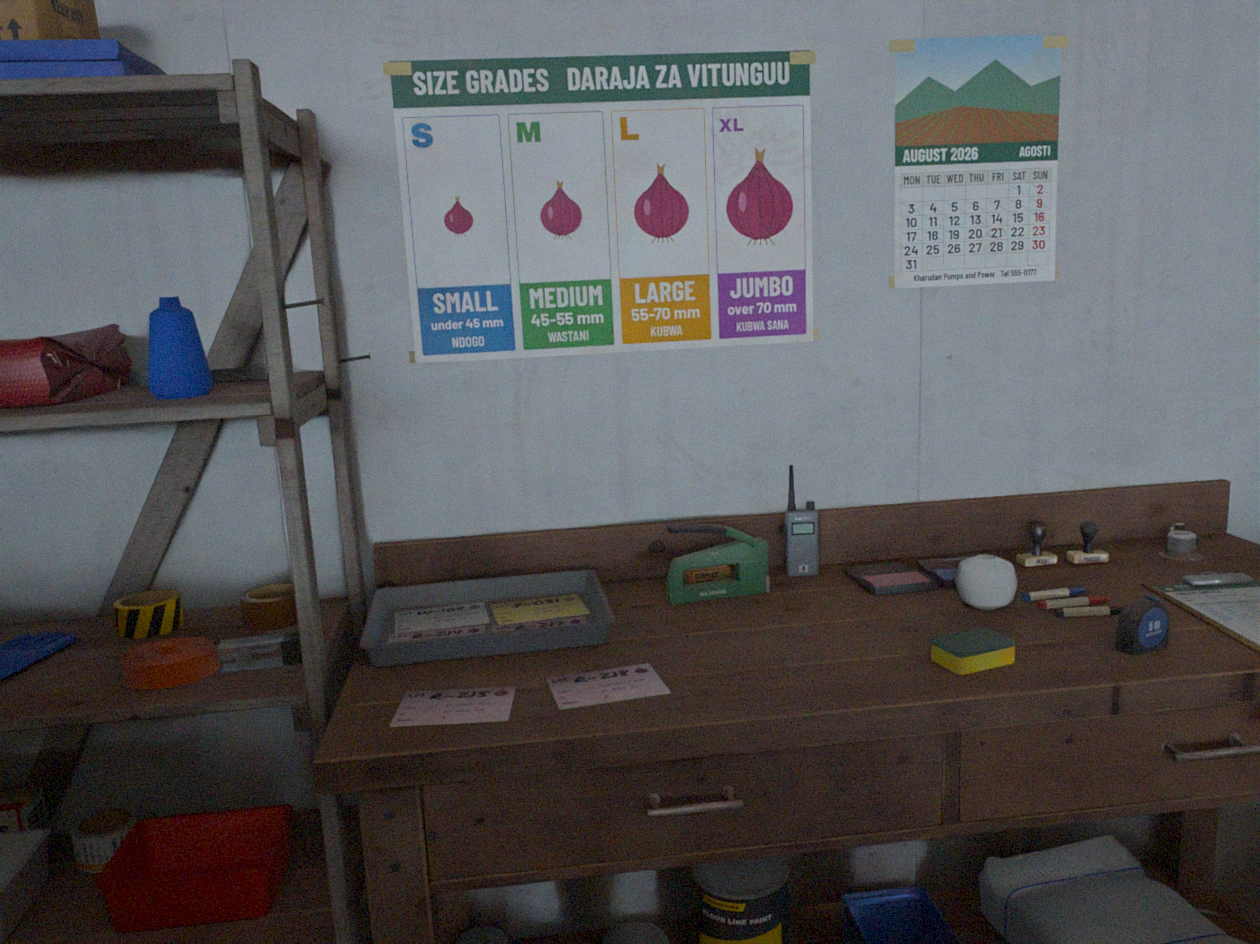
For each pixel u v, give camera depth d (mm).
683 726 1238
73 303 1660
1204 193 1850
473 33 1653
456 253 1714
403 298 1720
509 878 1290
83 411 1278
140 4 1588
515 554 1785
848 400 1846
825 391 1838
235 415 1289
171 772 1832
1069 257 1843
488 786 1260
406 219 1694
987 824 1357
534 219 1718
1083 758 1352
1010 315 1851
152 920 1507
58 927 1533
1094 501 1896
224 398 1349
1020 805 1355
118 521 1736
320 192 1617
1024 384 1880
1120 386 1903
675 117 1714
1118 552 1849
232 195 1657
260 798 1861
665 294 1768
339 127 1656
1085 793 1363
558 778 1269
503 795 1265
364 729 1269
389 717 1300
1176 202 1847
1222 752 1331
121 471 1720
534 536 1783
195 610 1738
